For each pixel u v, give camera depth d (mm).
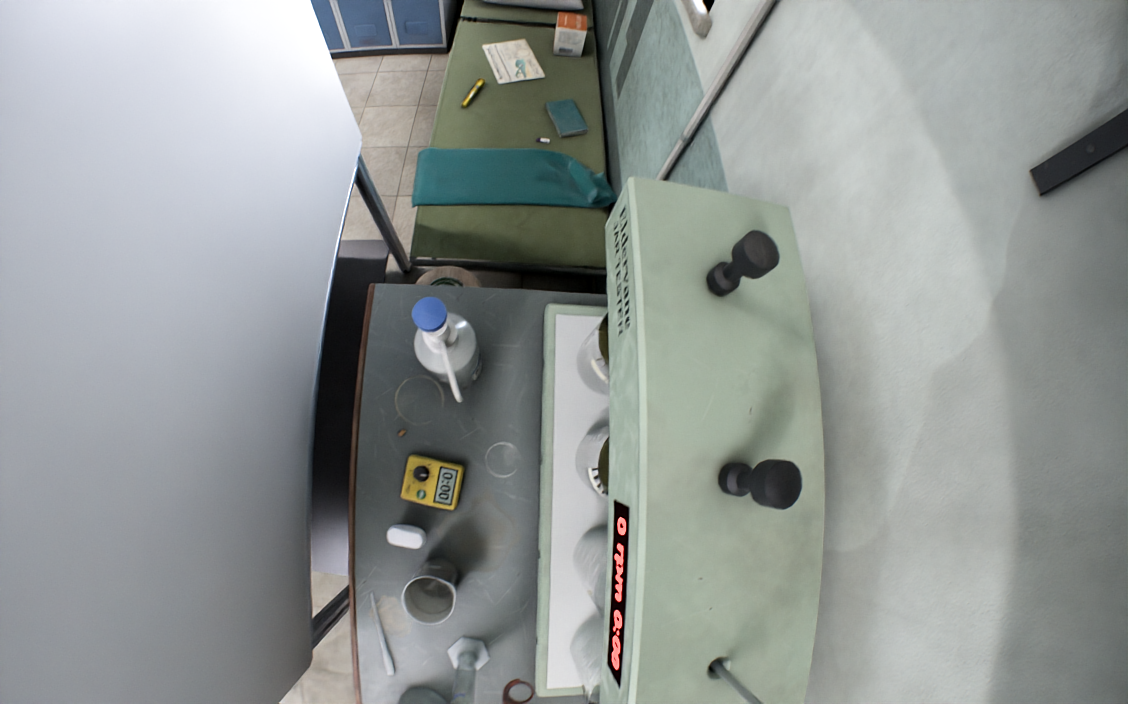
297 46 497
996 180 174
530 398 644
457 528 586
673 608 235
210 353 416
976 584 170
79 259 209
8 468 137
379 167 1713
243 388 492
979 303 202
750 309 292
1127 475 77
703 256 298
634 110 1100
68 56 142
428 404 625
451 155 1300
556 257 1263
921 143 241
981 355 201
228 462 448
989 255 190
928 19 193
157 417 319
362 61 1875
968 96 181
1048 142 124
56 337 191
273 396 578
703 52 642
